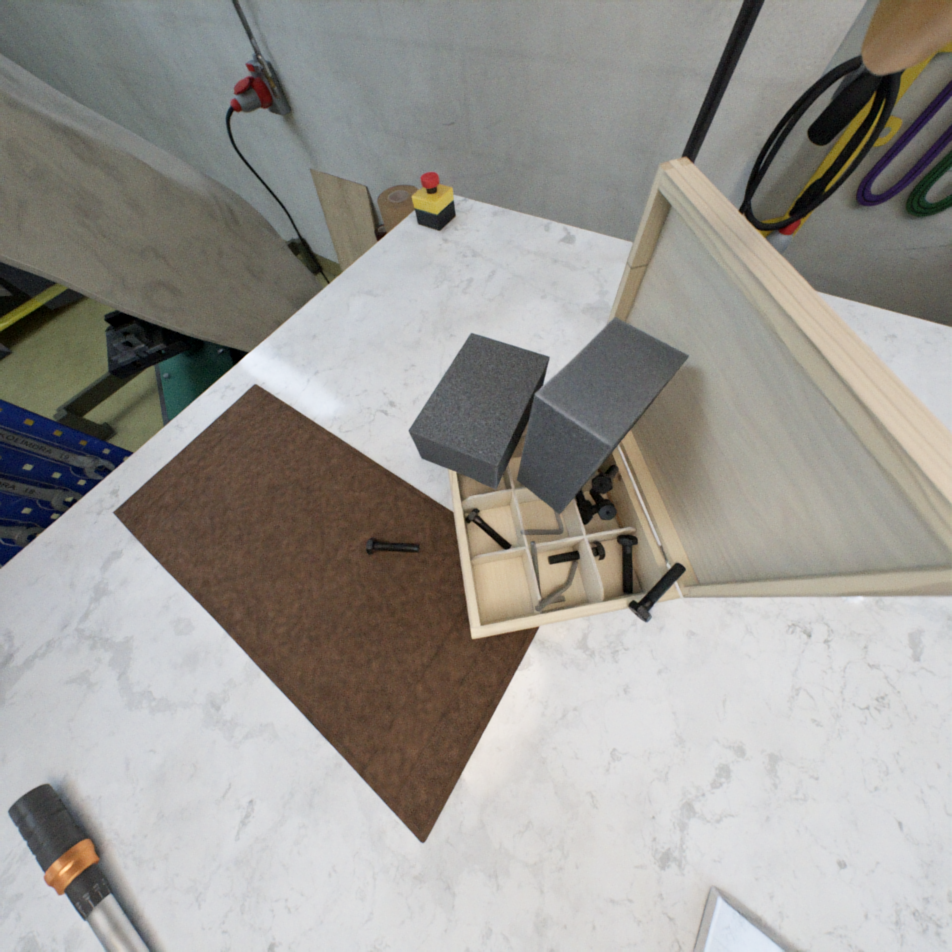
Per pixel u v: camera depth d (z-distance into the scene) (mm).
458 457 319
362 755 314
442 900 271
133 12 1349
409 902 272
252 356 569
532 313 555
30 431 543
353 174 1338
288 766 318
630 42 644
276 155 1525
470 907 268
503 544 371
